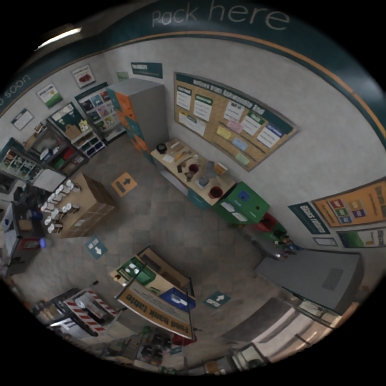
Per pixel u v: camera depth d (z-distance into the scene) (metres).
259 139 0.829
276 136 0.693
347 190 0.431
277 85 0.407
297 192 0.894
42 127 0.953
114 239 1.896
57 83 0.661
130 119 1.288
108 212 1.946
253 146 0.933
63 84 0.776
